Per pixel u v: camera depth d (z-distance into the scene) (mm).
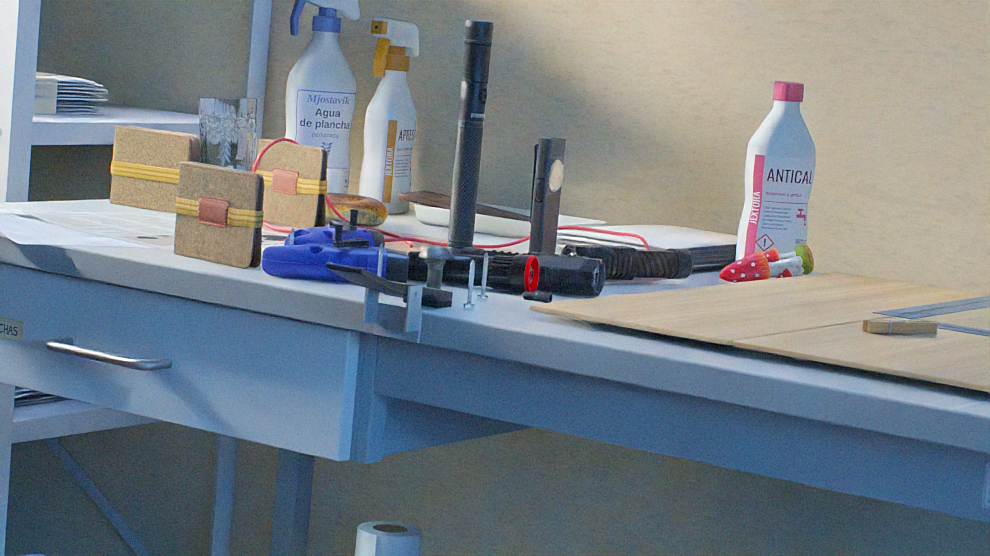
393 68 2806
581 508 2830
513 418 1995
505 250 2503
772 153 2477
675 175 2733
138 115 3011
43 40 3301
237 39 3099
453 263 2179
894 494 1798
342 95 2870
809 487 2655
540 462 2860
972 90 2520
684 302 2115
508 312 2040
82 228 2380
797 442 1843
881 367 1822
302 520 2986
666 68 2732
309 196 2525
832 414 1782
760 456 1862
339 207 2617
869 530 2615
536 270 2185
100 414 2898
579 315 1977
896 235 2579
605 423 1943
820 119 2624
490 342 1958
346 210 2617
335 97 2866
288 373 2109
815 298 2235
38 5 2708
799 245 2427
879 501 2606
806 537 2660
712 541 2730
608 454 2804
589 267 2179
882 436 1801
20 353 2301
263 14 3039
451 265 2179
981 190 2520
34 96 2858
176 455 3198
